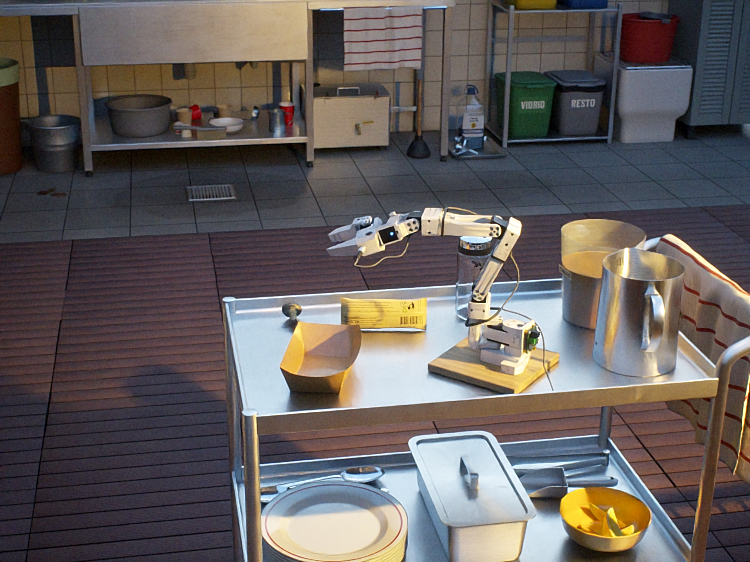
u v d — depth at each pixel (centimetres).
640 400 192.6
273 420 181.2
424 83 695.6
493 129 695.2
